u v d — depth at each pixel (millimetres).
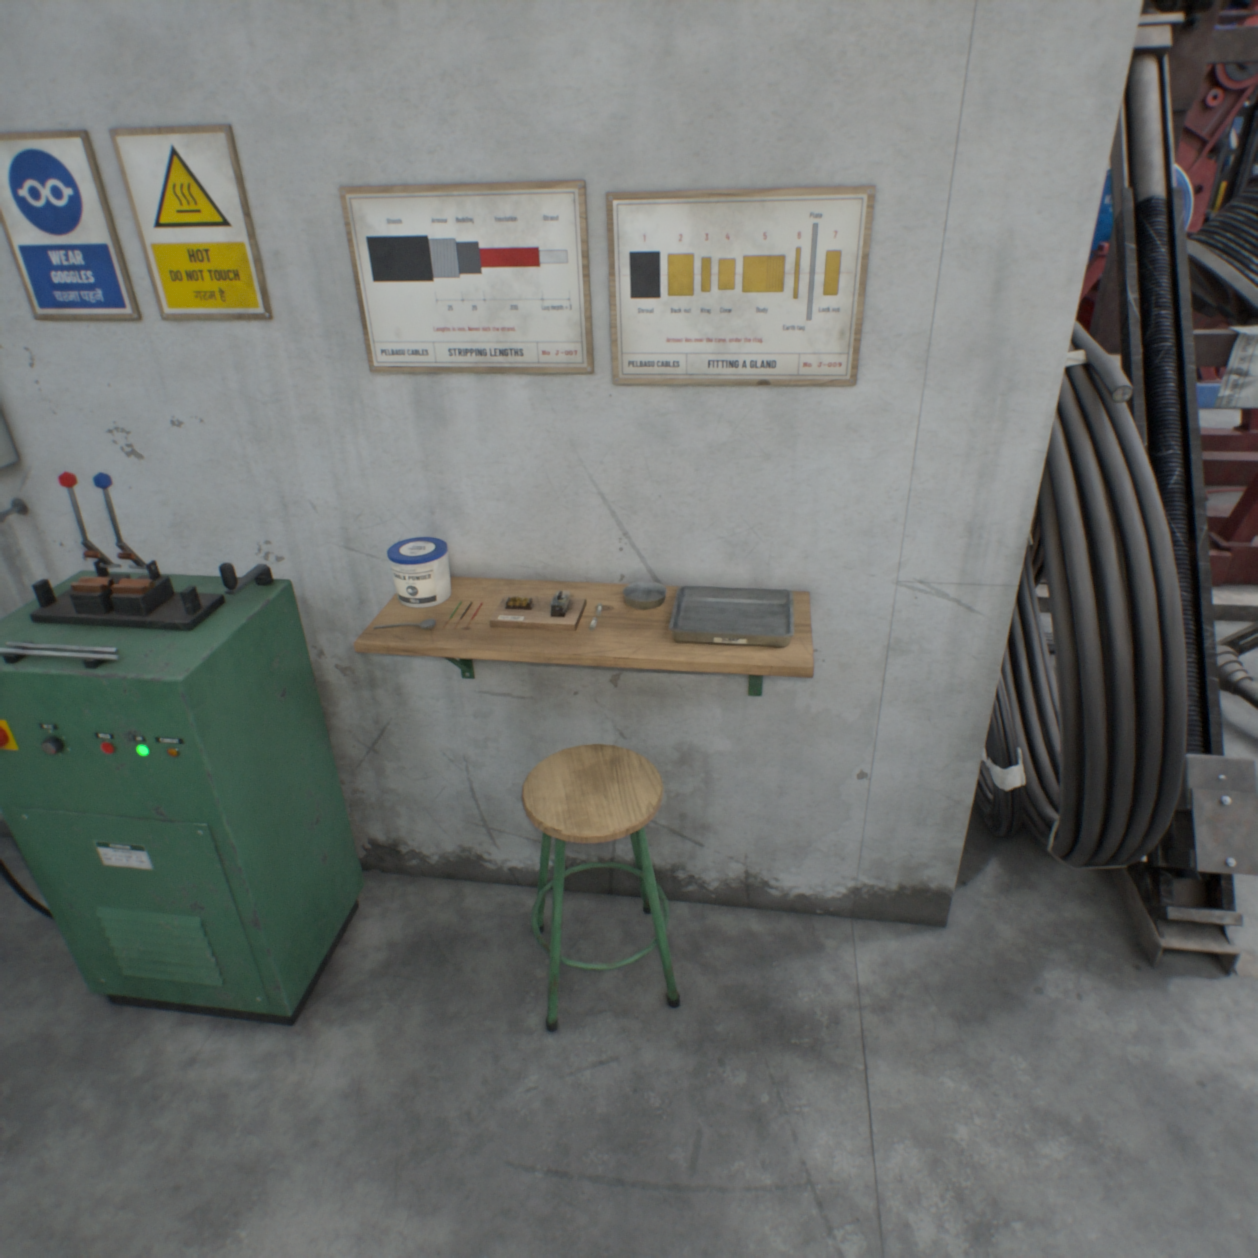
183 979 1889
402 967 2099
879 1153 1681
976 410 1549
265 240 1598
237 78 1474
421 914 2243
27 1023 1994
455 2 1372
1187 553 2188
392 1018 1976
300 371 1710
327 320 1652
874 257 1455
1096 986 1995
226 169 1541
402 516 1832
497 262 1546
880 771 1959
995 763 2106
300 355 1694
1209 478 4741
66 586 1826
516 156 1465
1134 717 1590
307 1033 1949
